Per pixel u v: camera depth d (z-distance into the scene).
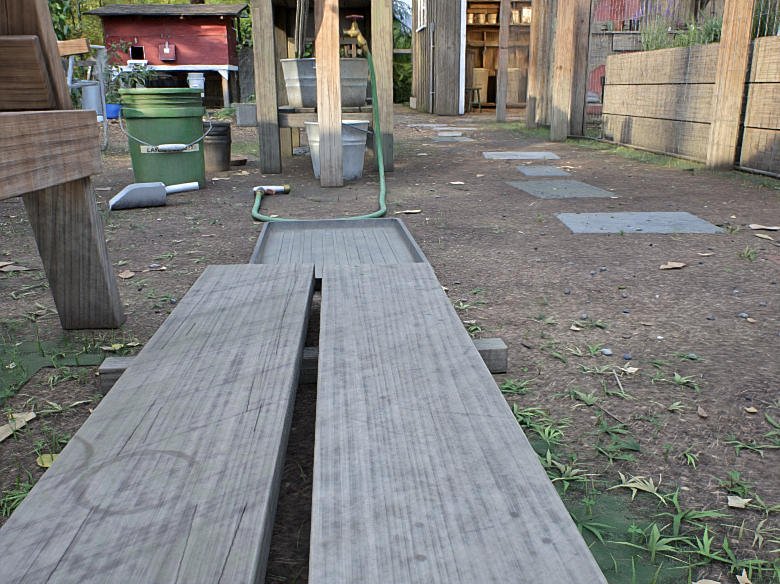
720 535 0.591
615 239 1.732
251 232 1.857
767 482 0.669
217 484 0.534
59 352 1.010
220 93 15.481
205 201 2.377
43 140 0.821
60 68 0.917
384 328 0.877
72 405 0.839
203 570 0.439
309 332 1.091
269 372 0.744
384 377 0.729
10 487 0.672
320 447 0.588
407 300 0.991
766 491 0.654
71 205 0.996
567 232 1.820
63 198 0.990
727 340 1.041
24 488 0.664
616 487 0.663
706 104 3.407
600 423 0.789
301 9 2.448
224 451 0.583
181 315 0.935
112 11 12.402
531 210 2.148
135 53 13.217
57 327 1.125
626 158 3.657
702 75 3.437
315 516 0.493
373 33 2.993
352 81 3.276
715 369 0.935
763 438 0.752
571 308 1.198
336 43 2.538
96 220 1.031
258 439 0.602
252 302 0.989
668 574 0.541
